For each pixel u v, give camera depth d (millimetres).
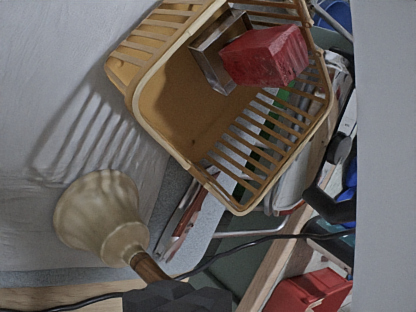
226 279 711
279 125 340
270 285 619
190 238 418
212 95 338
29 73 228
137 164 322
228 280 708
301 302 591
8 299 315
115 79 224
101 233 267
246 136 403
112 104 281
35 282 302
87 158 287
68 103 256
